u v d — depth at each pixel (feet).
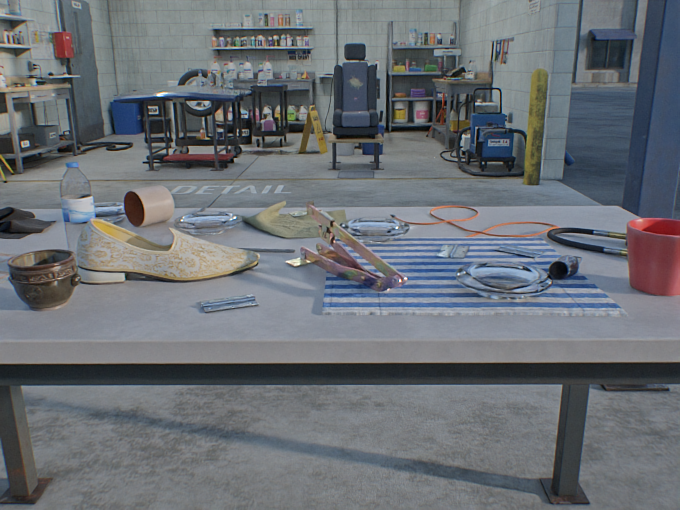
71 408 6.784
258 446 6.076
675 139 6.386
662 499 5.289
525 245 3.777
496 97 26.168
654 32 6.216
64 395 7.056
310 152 27.049
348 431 6.314
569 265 3.117
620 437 6.174
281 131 28.446
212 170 22.416
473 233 4.111
